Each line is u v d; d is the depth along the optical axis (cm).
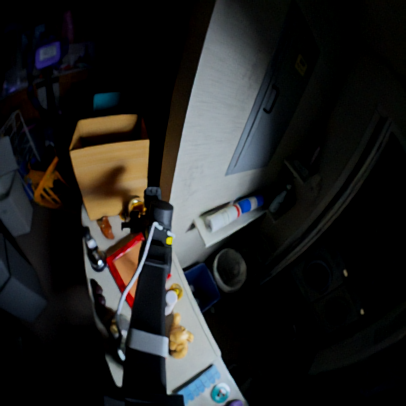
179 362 38.4
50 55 97.7
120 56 262.9
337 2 21.4
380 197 98.3
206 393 37.7
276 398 77.0
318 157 113.6
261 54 32.8
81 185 44.7
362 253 125.3
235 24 24.4
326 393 54.1
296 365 102.9
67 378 40.5
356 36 42.1
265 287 165.0
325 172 109.3
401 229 54.6
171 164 47.4
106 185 51.8
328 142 101.9
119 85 264.7
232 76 34.0
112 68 231.1
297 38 31.6
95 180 47.5
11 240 66.9
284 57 35.6
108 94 73.6
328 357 84.0
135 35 233.9
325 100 76.5
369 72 47.1
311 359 106.3
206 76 30.8
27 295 44.7
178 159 43.1
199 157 47.5
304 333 131.2
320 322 134.1
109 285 46.2
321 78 55.7
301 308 155.1
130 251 55.3
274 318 141.2
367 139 65.6
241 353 109.1
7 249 35.9
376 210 105.1
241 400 36.6
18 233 76.8
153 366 11.0
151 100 325.5
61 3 87.0
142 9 200.5
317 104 72.5
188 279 129.8
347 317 94.6
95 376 58.0
